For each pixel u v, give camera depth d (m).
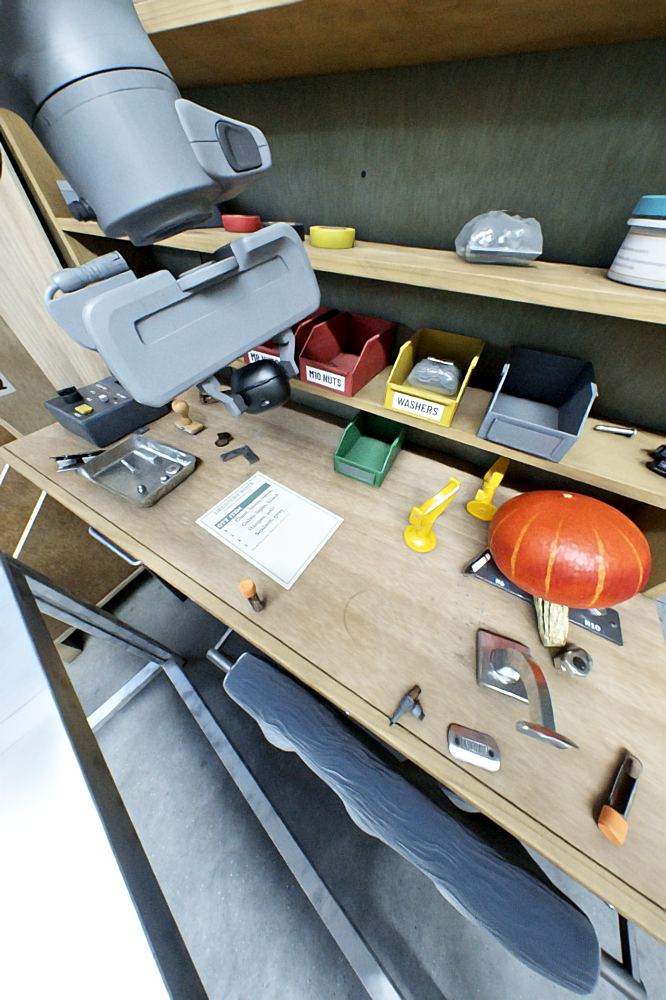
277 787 0.827
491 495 0.484
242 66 0.344
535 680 0.264
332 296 0.533
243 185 0.217
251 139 0.192
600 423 0.419
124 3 0.139
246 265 0.226
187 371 0.221
